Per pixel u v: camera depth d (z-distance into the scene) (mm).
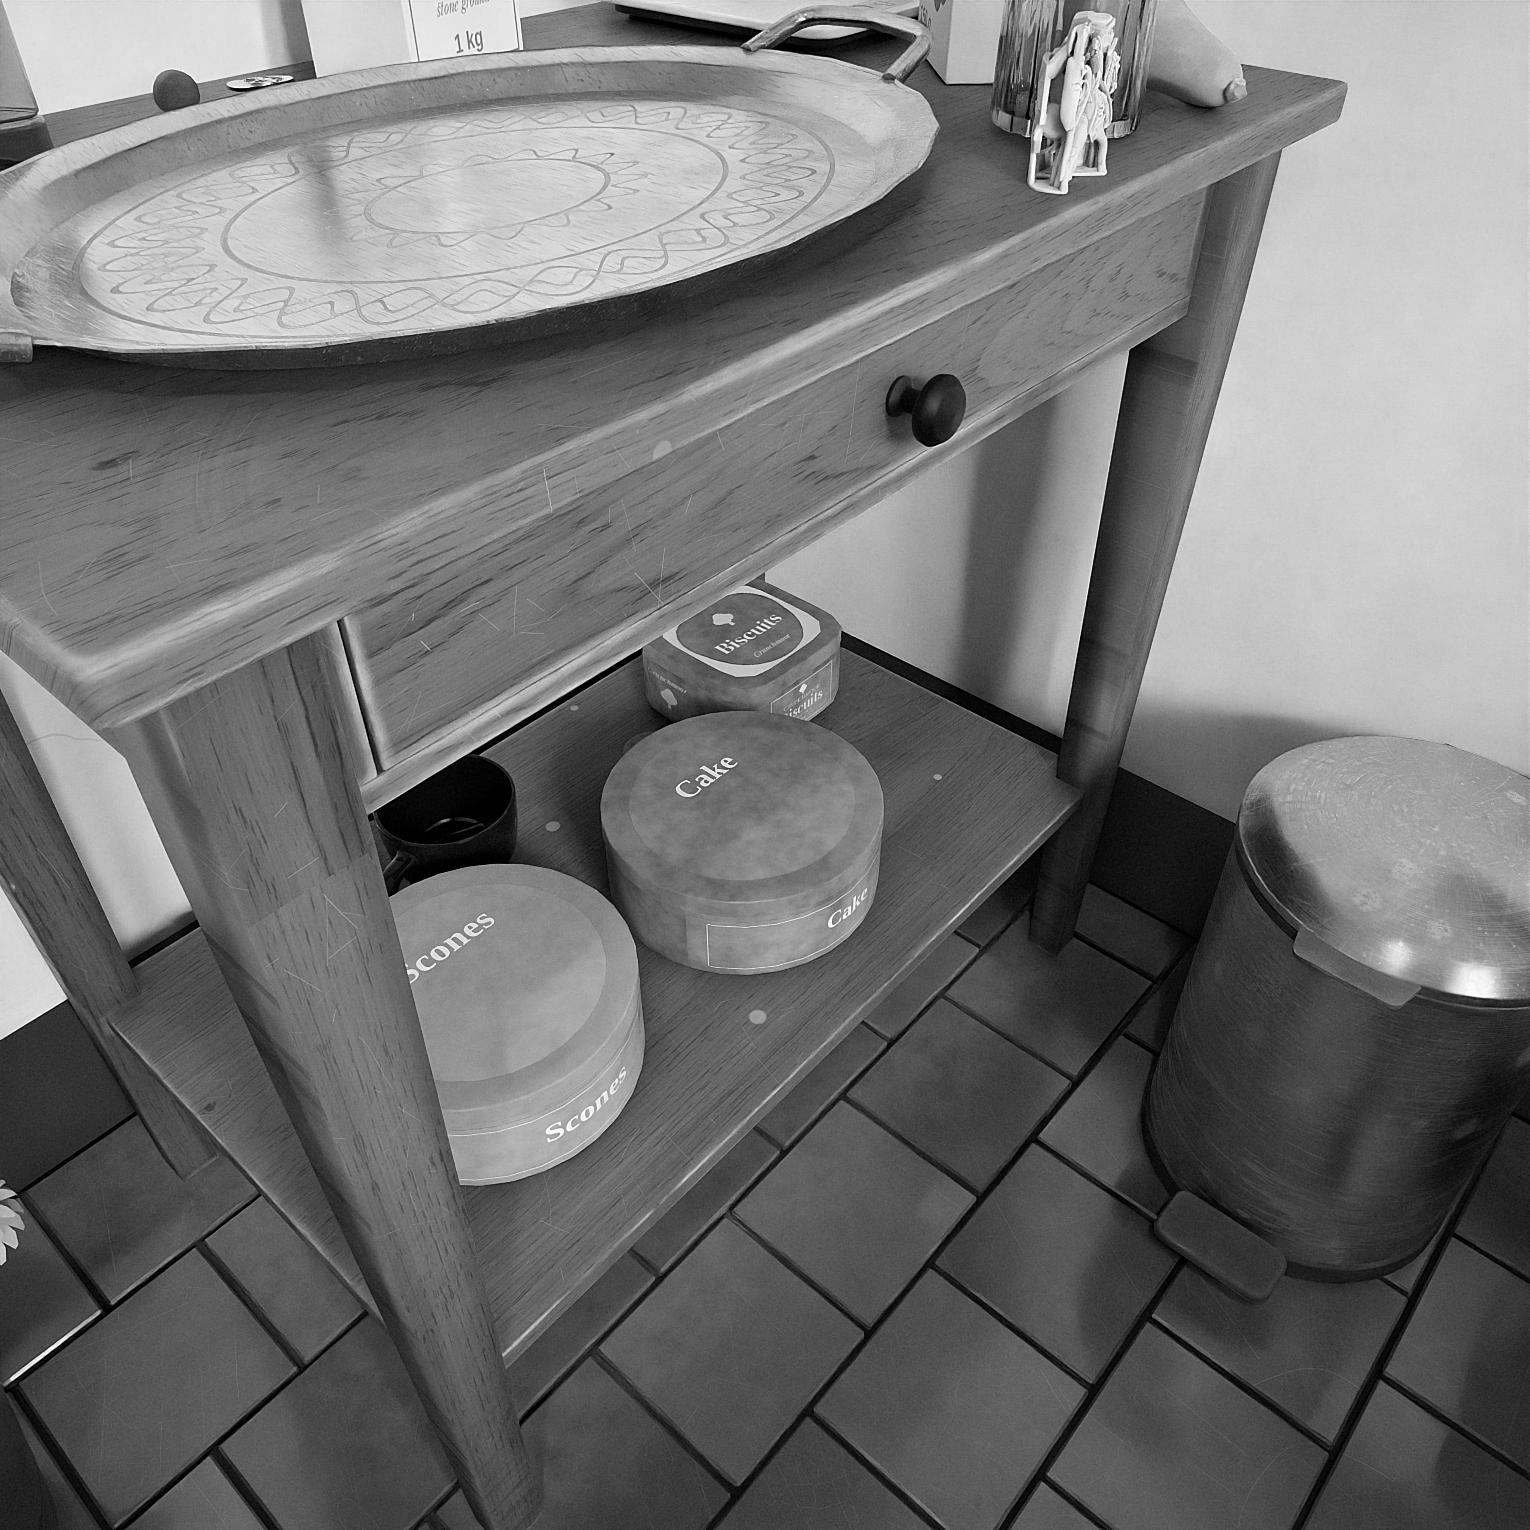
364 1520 876
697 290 498
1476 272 822
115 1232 1037
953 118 706
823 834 960
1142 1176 1077
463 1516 878
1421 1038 810
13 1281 1005
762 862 937
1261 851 858
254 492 386
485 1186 826
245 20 798
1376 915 799
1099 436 1068
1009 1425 925
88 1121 1088
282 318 478
